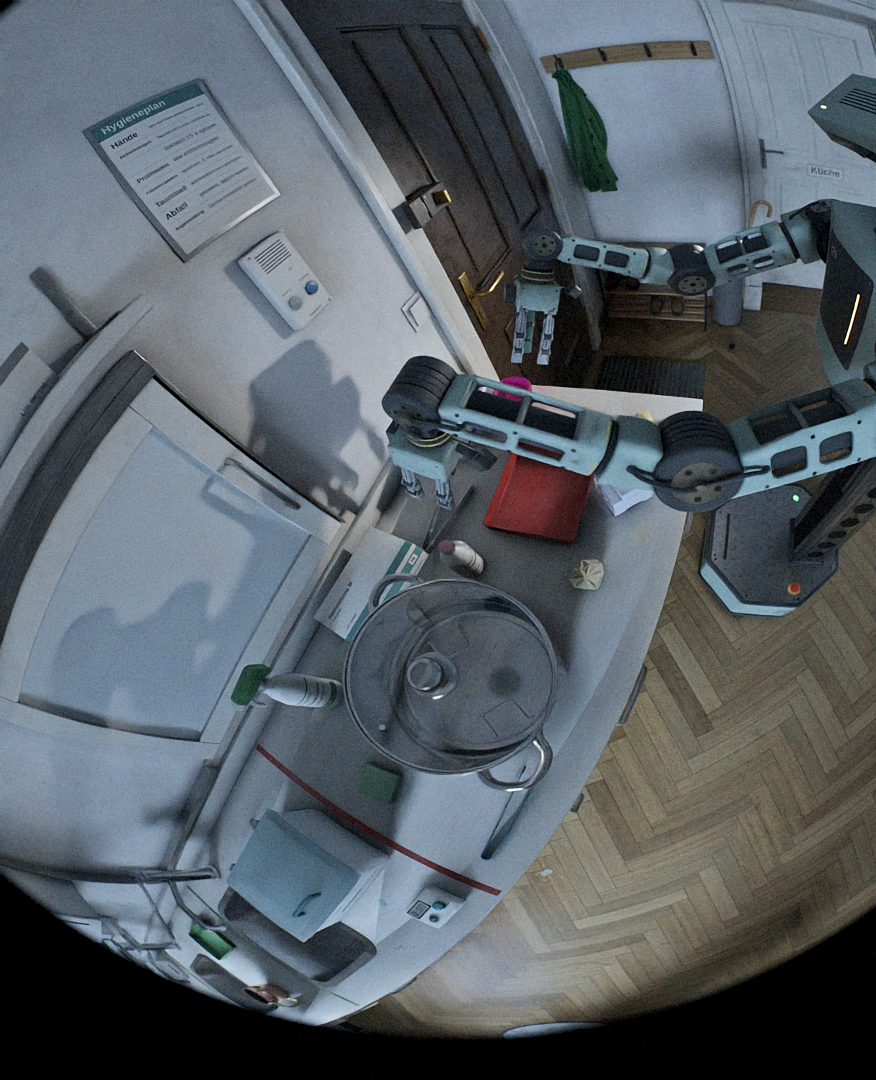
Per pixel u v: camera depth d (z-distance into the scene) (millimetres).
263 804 514
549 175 1464
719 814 680
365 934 240
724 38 720
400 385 422
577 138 1496
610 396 897
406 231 838
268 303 618
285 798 520
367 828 451
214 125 415
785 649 993
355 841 416
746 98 968
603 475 409
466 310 1123
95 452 396
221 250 518
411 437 495
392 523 895
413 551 765
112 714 377
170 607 505
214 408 571
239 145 469
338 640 747
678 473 368
